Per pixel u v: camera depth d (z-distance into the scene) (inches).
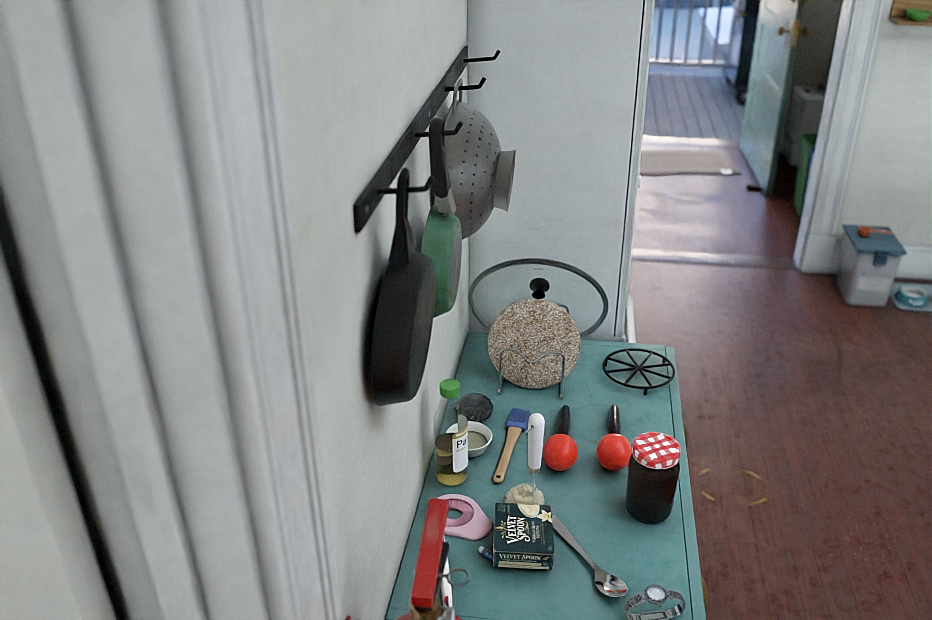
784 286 156.15
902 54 140.21
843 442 115.67
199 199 20.33
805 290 154.74
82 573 25.46
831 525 101.62
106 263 20.45
